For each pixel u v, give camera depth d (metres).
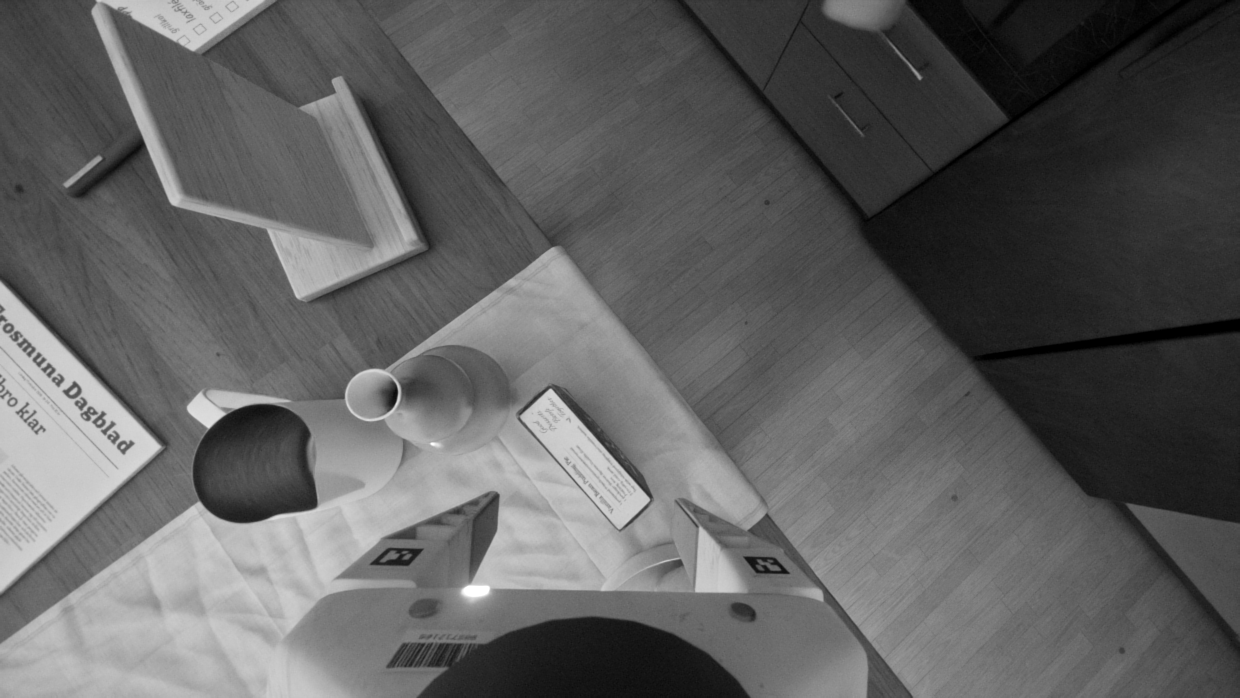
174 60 0.274
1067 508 1.471
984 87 0.960
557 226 1.482
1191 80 0.693
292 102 0.391
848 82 1.202
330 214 0.336
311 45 0.399
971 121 1.015
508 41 1.555
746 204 1.535
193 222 0.373
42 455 0.339
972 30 0.905
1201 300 0.858
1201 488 1.094
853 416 1.464
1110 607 1.438
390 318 0.373
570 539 0.359
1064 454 1.376
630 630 0.058
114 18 0.250
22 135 0.373
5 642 0.326
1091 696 1.399
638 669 0.050
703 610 0.087
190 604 0.336
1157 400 1.046
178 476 0.348
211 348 0.361
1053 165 0.914
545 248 0.389
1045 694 1.391
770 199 1.542
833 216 1.549
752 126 1.573
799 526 1.409
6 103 0.376
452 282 0.380
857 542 1.414
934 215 1.212
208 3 0.392
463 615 0.080
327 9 0.404
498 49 1.549
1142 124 0.769
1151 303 0.929
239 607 0.338
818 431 1.451
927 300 1.429
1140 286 0.925
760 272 1.507
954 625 1.400
